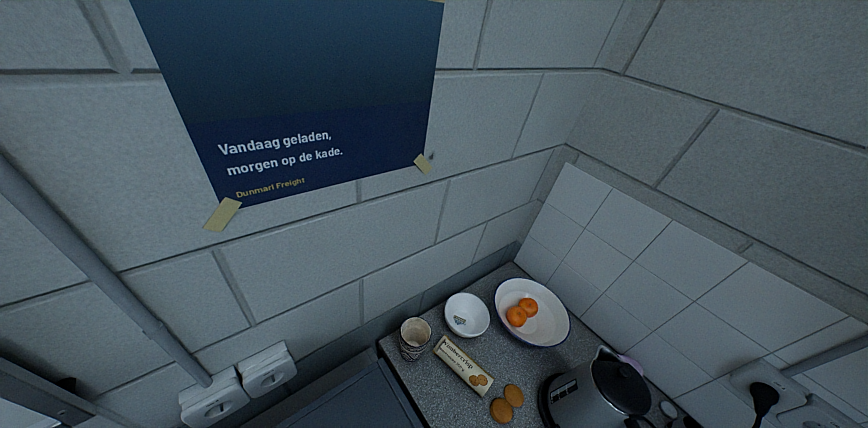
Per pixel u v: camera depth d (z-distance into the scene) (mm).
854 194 457
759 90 501
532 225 977
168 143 262
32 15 182
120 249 289
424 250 680
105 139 235
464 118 489
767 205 535
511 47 457
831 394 539
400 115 402
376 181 450
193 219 315
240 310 437
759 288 574
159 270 326
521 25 442
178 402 474
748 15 486
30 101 201
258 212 358
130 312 315
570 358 830
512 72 494
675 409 756
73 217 252
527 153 707
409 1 317
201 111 262
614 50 650
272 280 441
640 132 658
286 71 285
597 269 837
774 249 545
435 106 433
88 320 311
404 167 468
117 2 198
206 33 234
